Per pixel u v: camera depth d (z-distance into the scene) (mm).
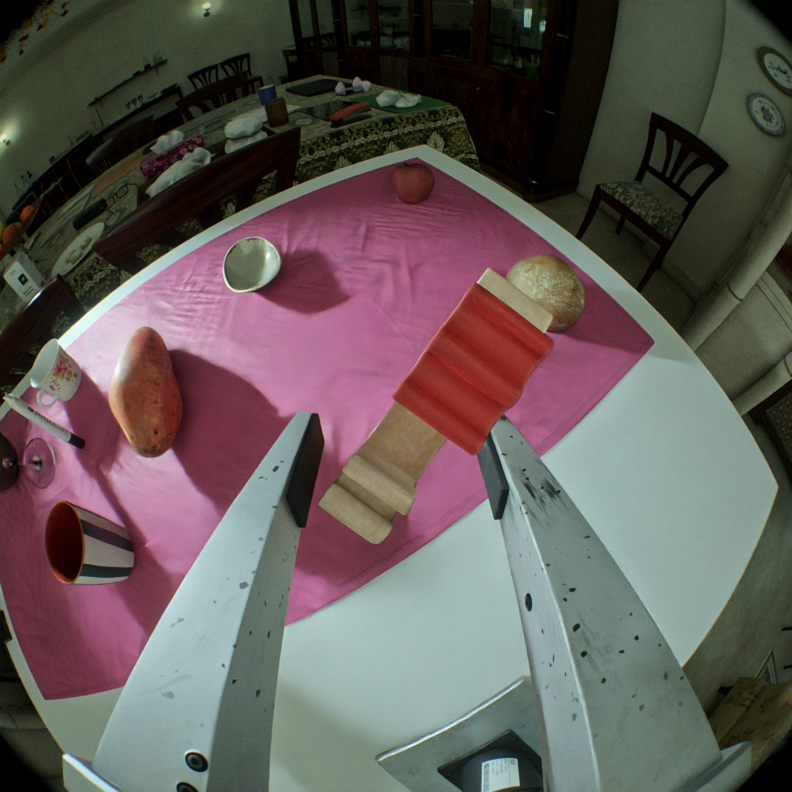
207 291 429
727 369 809
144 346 304
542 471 68
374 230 467
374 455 89
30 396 367
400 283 415
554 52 936
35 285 566
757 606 665
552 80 1087
